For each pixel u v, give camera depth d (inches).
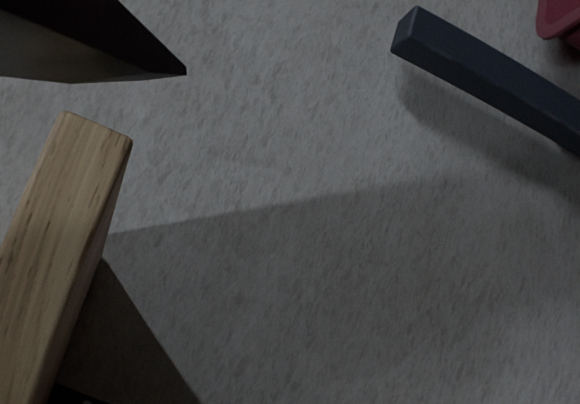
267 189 17.17
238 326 16.20
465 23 20.50
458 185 19.08
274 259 16.85
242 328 16.22
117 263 15.57
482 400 17.93
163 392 15.27
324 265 17.24
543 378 18.76
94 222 6.35
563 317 19.43
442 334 17.94
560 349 19.17
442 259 18.41
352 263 17.50
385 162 18.44
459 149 19.36
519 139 20.21
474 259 18.75
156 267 15.85
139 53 3.50
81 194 6.35
